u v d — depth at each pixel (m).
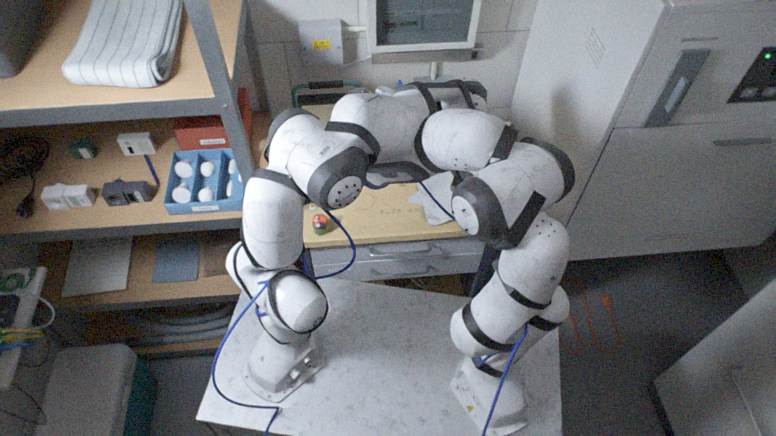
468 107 1.123
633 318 2.336
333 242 1.510
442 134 0.900
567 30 1.293
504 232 0.817
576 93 1.270
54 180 1.517
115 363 1.836
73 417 1.725
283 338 1.209
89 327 2.151
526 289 0.886
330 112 1.580
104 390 1.779
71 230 1.419
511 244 0.827
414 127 0.965
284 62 1.579
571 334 2.287
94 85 1.127
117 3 1.252
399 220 1.545
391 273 1.722
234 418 1.276
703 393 1.753
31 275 1.455
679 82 1.030
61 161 1.561
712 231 1.532
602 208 1.381
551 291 0.904
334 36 1.464
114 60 1.111
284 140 0.904
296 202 0.919
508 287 0.908
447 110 0.940
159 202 1.473
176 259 1.848
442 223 1.541
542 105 1.494
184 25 1.260
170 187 1.469
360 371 1.349
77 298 1.760
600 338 2.278
